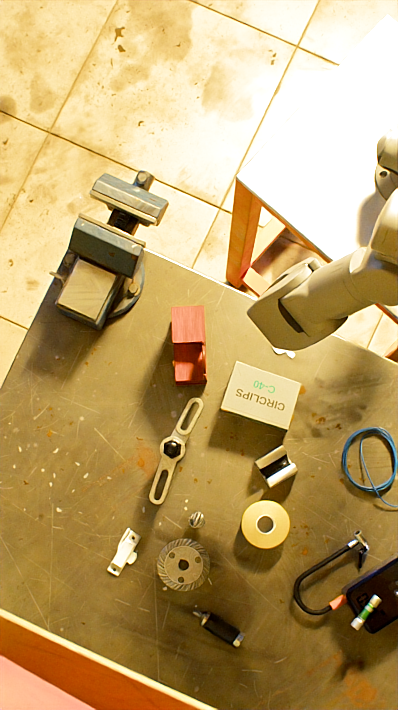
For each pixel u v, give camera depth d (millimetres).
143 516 1893
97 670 731
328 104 1981
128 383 1917
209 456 1905
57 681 730
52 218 2823
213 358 1922
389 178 1946
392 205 1398
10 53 2869
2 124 2848
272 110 2856
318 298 1553
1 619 734
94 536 1889
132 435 1908
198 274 1937
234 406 1868
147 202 1829
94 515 1893
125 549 1878
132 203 1828
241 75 2865
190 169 2838
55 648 732
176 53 2871
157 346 1924
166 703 729
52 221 2822
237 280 2699
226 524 1893
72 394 1914
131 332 1926
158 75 2864
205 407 1913
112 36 2875
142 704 729
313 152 1972
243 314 1930
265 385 1874
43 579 1881
